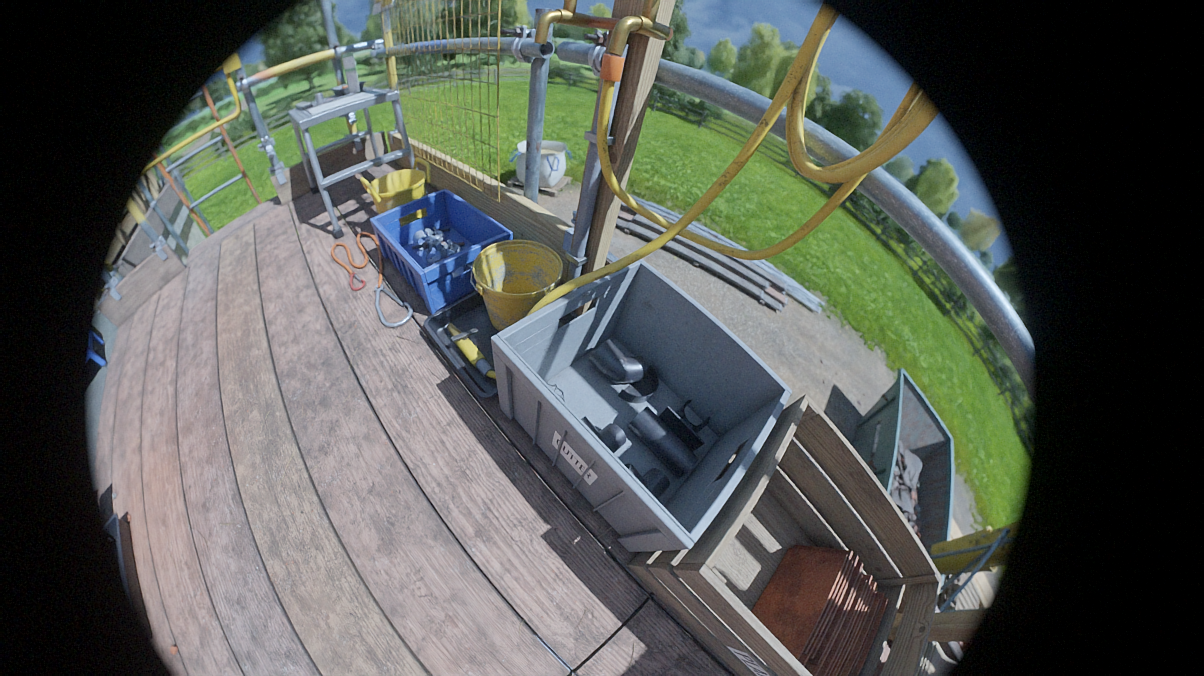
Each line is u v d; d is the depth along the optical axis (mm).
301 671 383
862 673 334
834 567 469
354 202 1151
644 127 10521
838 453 474
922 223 206
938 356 6107
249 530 500
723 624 385
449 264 739
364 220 1074
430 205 924
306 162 1027
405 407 708
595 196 566
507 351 478
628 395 743
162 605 324
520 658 487
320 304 833
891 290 7305
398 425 684
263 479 562
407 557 553
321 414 667
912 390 3293
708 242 464
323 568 505
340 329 794
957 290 7410
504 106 10337
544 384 458
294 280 878
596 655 503
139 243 844
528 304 706
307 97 10137
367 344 779
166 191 1193
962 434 4475
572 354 752
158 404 568
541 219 857
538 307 546
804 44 148
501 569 570
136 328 681
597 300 625
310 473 597
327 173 1220
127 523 372
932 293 9085
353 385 717
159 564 370
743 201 7573
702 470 615
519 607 537
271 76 610
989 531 1277
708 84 309
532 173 816
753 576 587
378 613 486
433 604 516
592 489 574
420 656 460
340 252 963
